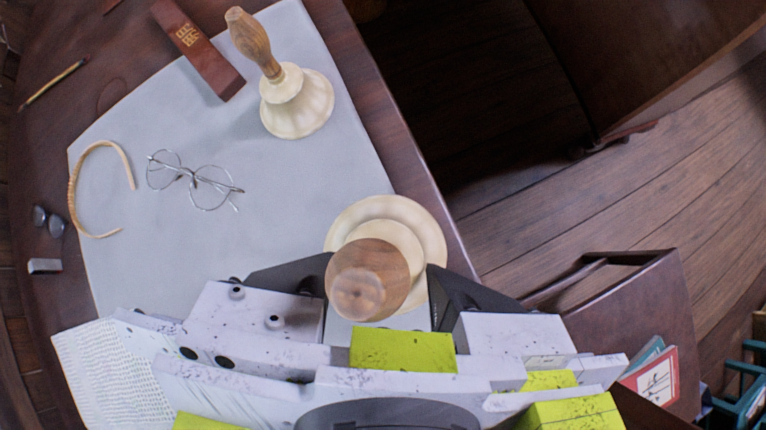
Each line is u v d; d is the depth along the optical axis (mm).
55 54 415
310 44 364
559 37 889
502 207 1104
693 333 570
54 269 336
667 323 581
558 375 106
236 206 346
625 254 794
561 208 1091
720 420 894
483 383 81
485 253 1090
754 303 960
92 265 350
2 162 397
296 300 113
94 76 392
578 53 833
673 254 600
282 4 375
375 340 90
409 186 340
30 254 365
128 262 347
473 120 1146
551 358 106
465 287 152
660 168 1081
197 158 356
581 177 1099
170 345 100
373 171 341
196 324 93
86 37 409
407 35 1201
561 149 1115
